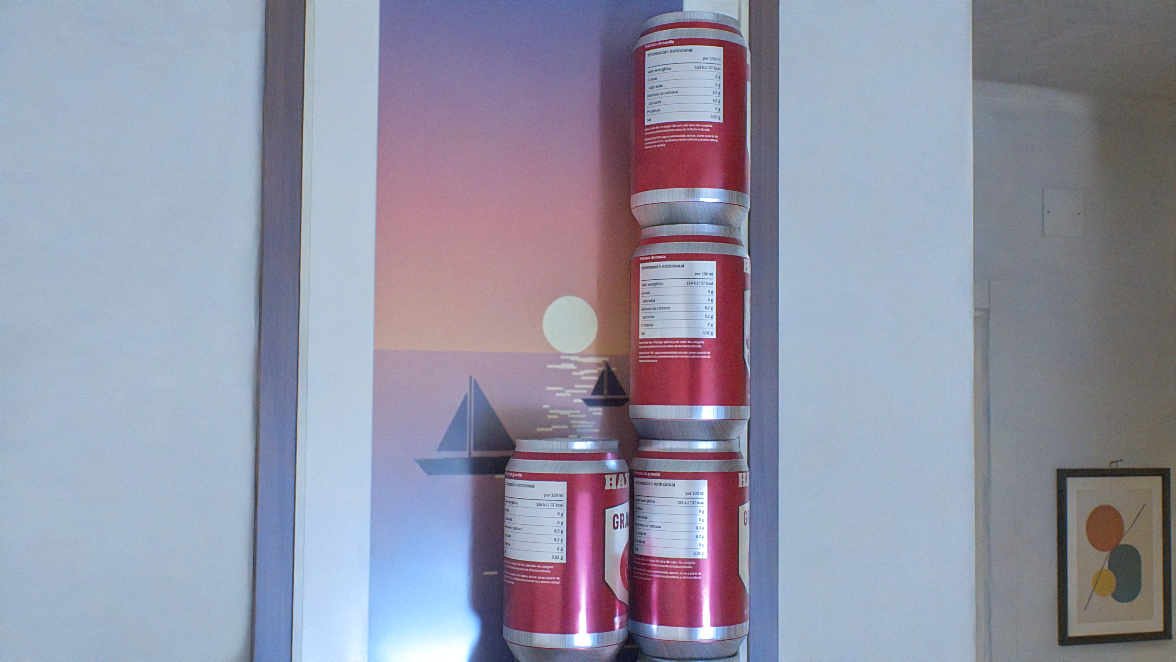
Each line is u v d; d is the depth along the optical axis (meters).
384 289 0.689
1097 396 2.672
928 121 0.814
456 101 0.707
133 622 0.647
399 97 0.696
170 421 0.657
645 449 0.685
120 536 0.646
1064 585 2.606
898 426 0.797
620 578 0.656
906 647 0.791
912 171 0.808
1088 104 2.684
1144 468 2.684
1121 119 2.723
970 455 0.814
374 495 0.682
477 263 0.706
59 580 0.636
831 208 0.788
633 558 0.682
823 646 0.773
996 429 2.573
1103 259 2.693
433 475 0.693
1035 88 2.614
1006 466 2.577
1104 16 2.136
